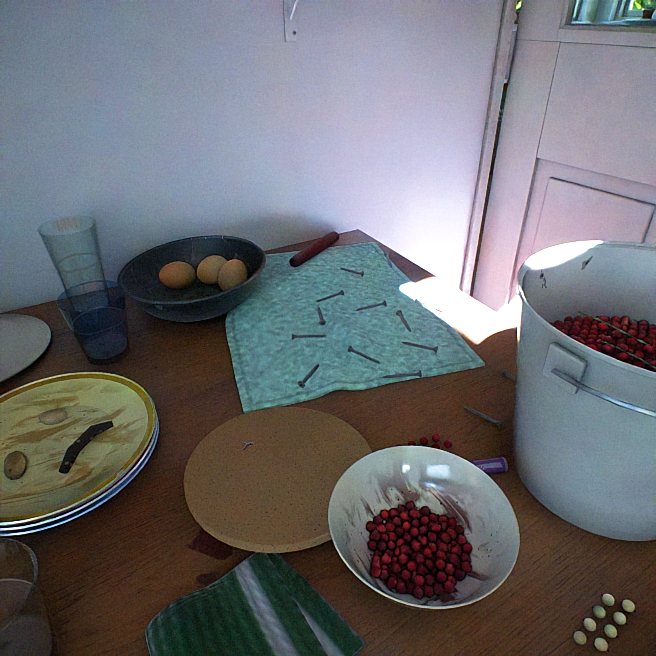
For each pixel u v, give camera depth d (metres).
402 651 0.378
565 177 1.081
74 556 0.446
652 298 0.510
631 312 0.523
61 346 0.716
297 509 0.459
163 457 0.541
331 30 0.868
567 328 0.499
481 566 0.408
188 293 0.806
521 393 0.459
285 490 0.479
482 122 1.130
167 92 0.787
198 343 0.719
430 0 0.932
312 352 0.689
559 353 0.373
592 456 0.403
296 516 0.452
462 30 0.995
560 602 0.407
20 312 0.795
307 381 0.638
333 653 0.365
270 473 0.498
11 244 0.779
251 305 0.773
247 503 0.465
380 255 0.946
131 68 0.748
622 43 0.901
